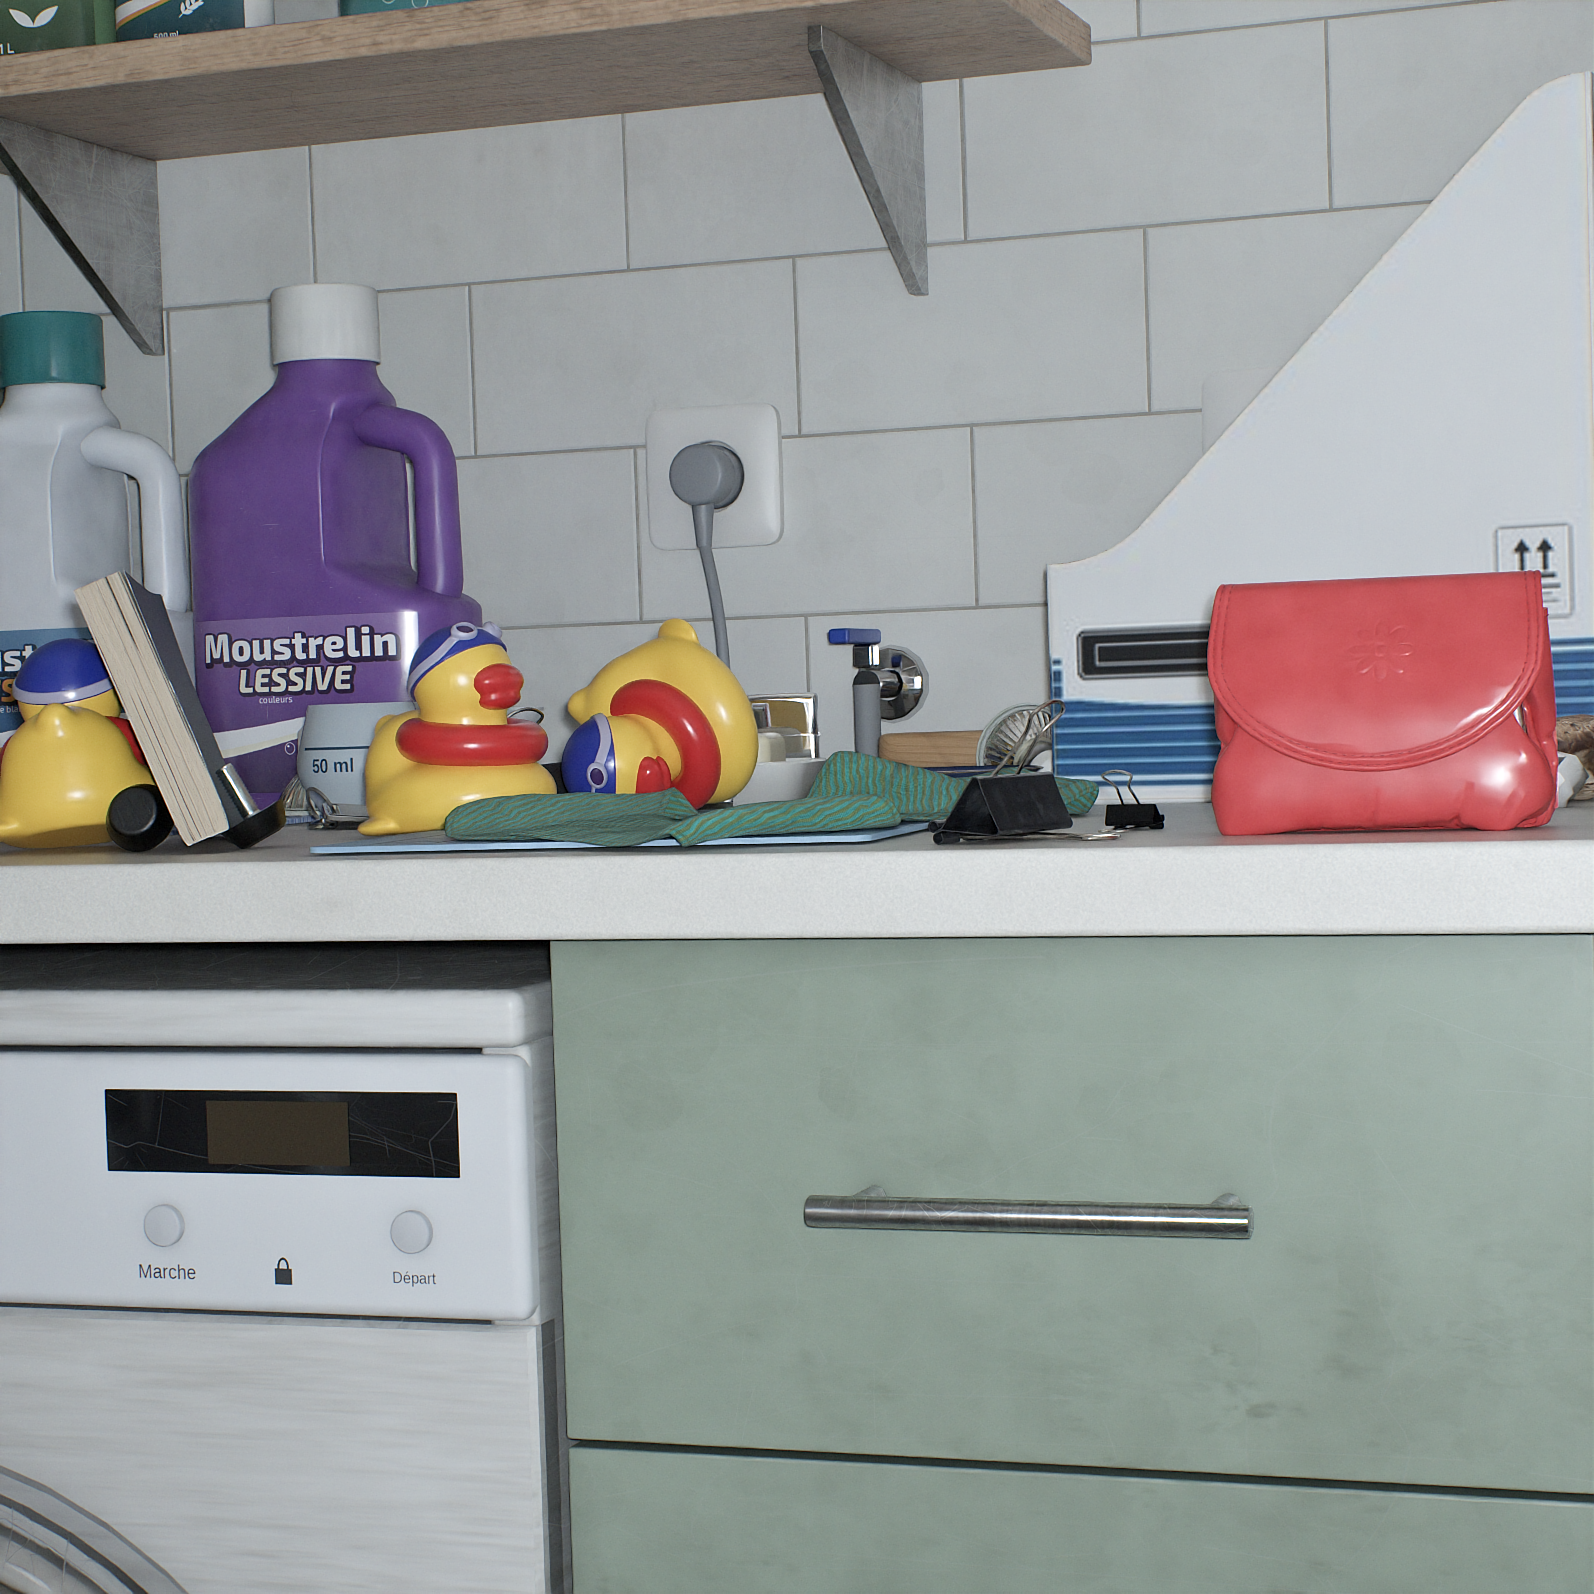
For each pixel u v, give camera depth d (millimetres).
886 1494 1125
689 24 1552
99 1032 1211
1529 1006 1042
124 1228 1209
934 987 1111
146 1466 1214
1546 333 1338
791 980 1129
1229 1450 1082
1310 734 1086
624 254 1786
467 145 1816
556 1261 1178
